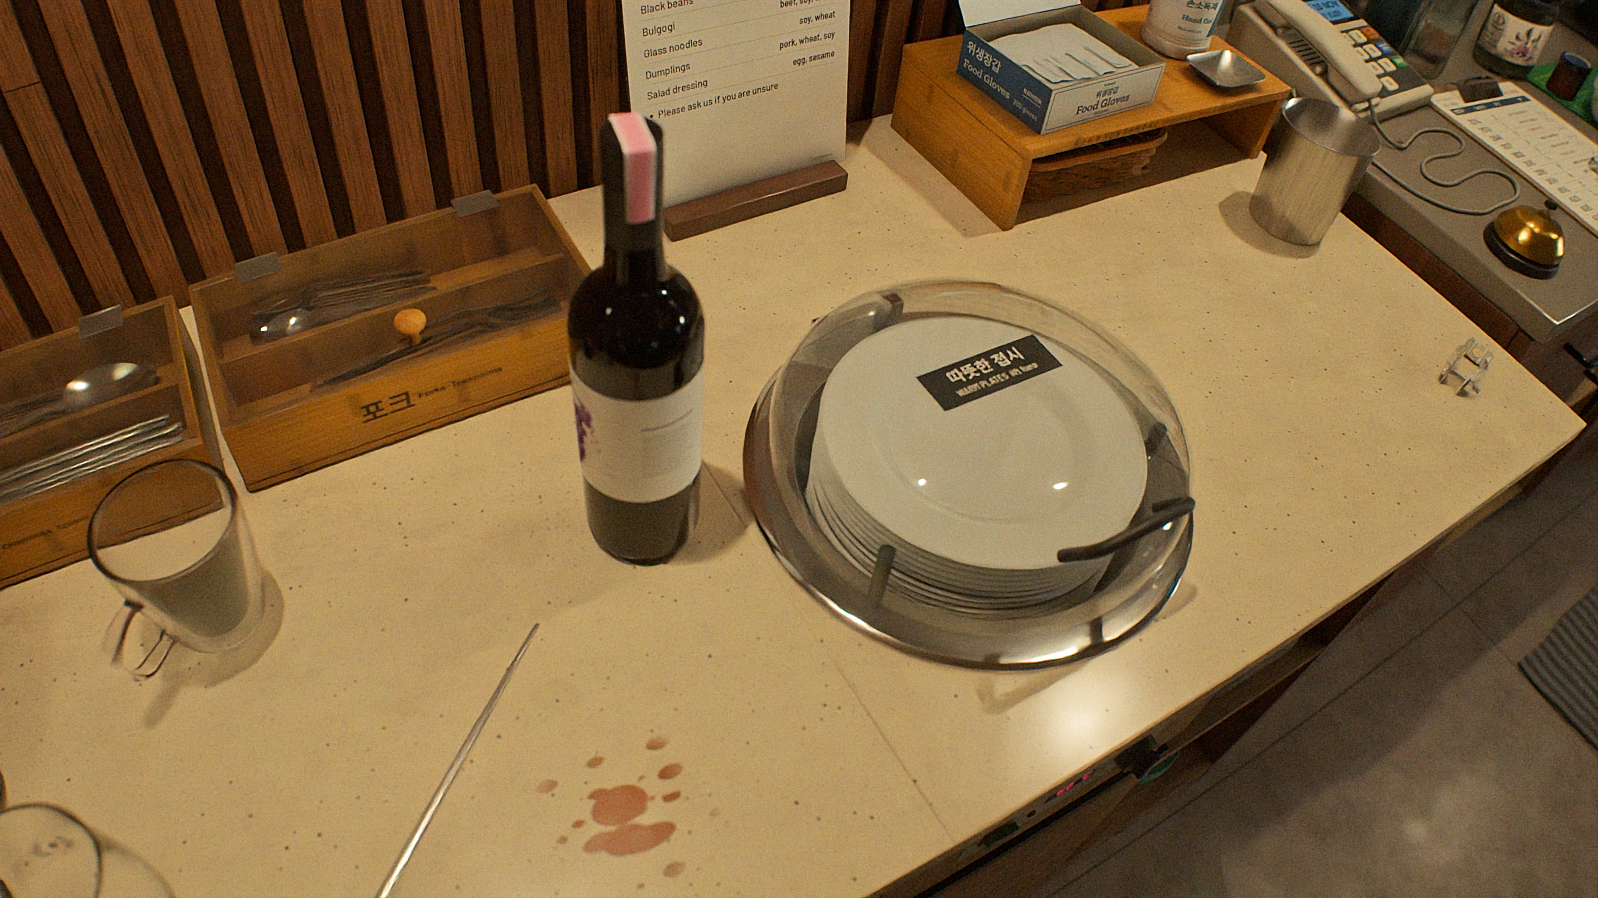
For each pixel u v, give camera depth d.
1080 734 0.616
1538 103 1.172
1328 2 1.139
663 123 0.833
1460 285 0.951
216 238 0.763
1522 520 1.949
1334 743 1.595
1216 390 0.821
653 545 0.651
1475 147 1.073
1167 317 0.874
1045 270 0.899
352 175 0.790
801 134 0.915
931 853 0.562
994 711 0.622
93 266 0.720
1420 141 1.061
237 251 0.798
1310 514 0.744
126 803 0.531
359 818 0.544
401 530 0.669
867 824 0.570
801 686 0.623
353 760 0.565
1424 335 0.898
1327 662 1.696
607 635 0.634
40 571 0.613
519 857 0.540
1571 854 1.479
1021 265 0.900
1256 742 1.589
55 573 0.620
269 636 0.609
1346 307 0.911
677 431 0.579
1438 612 1.782
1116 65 0.900
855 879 0.549
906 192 0.955
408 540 0.664
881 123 1.029
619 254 0.502
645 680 0.616
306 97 0.738
